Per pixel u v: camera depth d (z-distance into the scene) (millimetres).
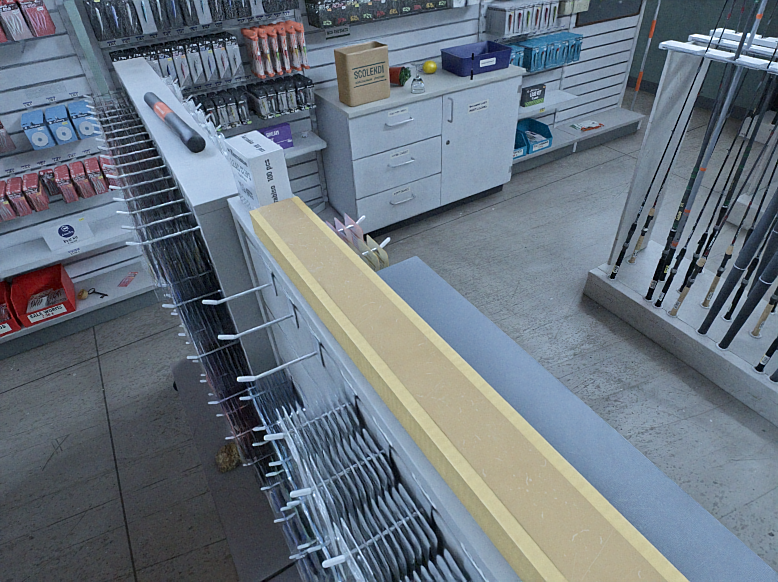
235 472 1744
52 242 2321
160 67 2200
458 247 2982
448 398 390
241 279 846
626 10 3672
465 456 349
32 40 2017
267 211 637
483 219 3216
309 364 679
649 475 427
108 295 2551
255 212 638
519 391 506
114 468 1923
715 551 375
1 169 2203
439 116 2779
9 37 1850
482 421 371
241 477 1728
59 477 1903
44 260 2295
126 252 2715
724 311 2219
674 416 1976
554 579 284
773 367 1954
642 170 2200
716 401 2020
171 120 949
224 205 756
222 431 1883
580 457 444
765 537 1592
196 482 1861
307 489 443
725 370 2021
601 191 3425
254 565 1494
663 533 388
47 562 1650
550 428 469
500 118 3028
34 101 2133
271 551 1524
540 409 487
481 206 3346
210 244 780
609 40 3778
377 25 2762
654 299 2308
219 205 752
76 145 2310
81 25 3453
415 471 388
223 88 2519
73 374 2328
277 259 597
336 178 2944
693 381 2107
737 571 363
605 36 3732
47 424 2105
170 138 949
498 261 2851
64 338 2530
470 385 399
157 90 1207
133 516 1766
